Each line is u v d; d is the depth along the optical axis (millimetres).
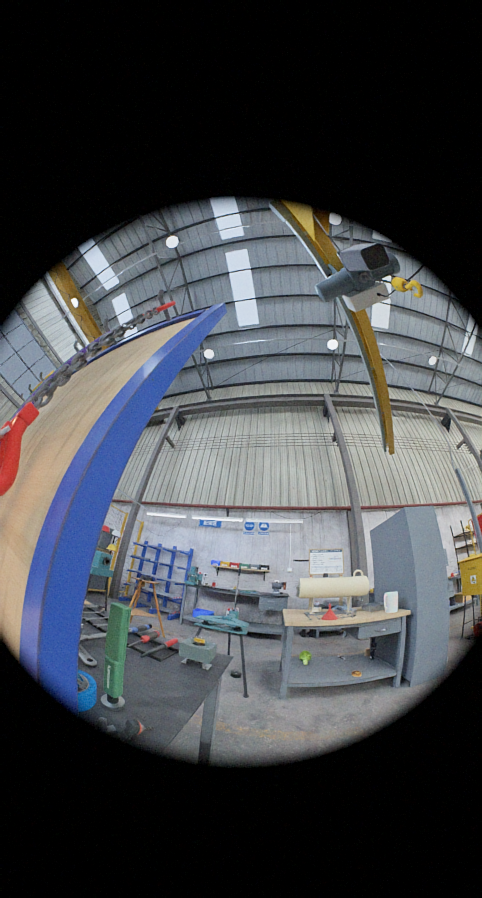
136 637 536
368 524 3691
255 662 1646
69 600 89
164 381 219
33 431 289
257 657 1797
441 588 948
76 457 132
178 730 144
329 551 2056
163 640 586
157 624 2509
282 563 3721
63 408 268
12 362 2319
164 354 217
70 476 120
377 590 1721
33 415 128
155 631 577
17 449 114
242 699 901
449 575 2442
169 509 4948
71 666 66
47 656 52
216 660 496
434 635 757
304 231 569
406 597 1152
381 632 1011
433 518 1288
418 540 1247
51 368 3782
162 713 181
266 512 4387
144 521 4905
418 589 1037
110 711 135
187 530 4532
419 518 1340
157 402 210
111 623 247
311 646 2125
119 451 156
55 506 107
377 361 1317
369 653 1233
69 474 122
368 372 1499
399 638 934
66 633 76
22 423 116
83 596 102
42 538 94
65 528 98
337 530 3810
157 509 5025
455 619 1429
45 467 160
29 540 106
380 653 1219
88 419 184
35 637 53
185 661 446
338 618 1241
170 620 2926
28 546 102
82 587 103
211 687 319
